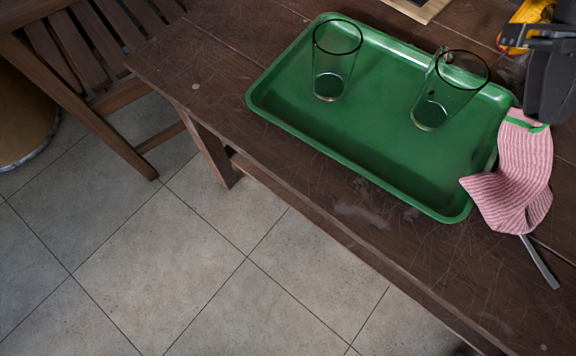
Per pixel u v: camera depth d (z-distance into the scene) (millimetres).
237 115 455
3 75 933
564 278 354
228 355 831
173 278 916
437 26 523
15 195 1036
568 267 358
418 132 433
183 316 873
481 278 356
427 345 831
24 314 883
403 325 852
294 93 465
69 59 1021
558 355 322
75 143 1116
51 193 1037
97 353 839
